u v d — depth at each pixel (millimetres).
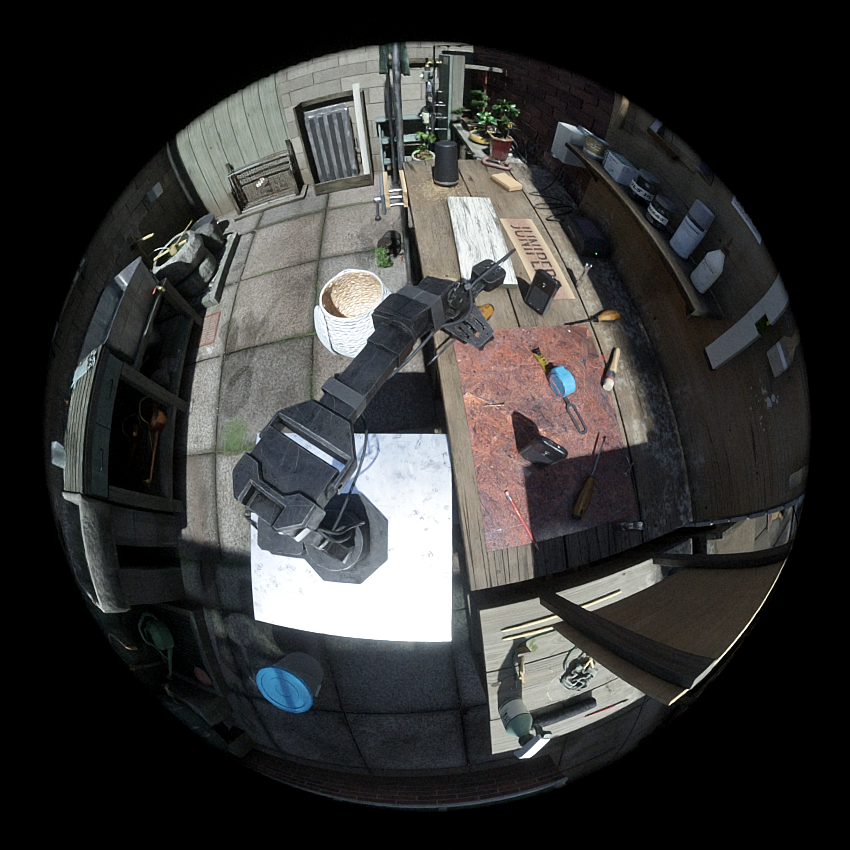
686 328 560
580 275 779
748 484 388
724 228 291
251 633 1249
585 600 589
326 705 1141
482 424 658
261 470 285
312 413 320
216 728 805
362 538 602
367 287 1581
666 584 439
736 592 228
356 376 352
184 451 1516
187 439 1536
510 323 726
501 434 653
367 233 1927
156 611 1141
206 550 1367
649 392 681
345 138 1650
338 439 311
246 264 1892
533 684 533
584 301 752
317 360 1654
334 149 1738
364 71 1002
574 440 648
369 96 1339
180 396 1611
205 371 1654
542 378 687
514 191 892
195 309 1751
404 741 1072
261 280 1835
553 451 516
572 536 595
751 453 382
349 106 1410
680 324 579
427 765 995
